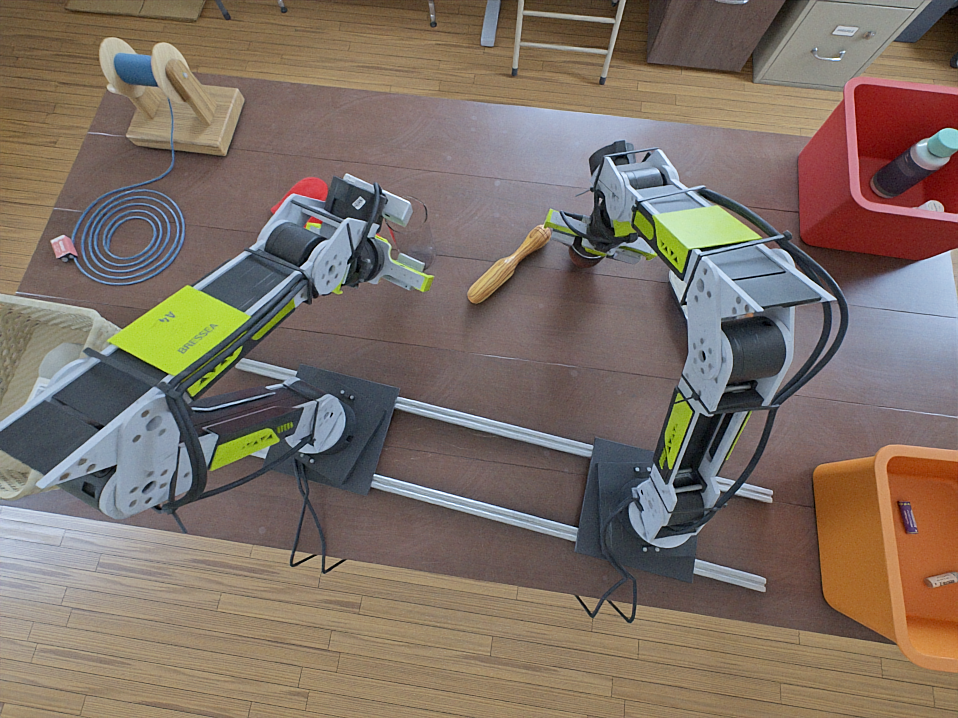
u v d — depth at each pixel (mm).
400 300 800
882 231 735
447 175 868
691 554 646
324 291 439
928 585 660
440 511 705
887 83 730
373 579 1374
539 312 791
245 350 365
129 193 866
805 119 1804
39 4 2016
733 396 394
